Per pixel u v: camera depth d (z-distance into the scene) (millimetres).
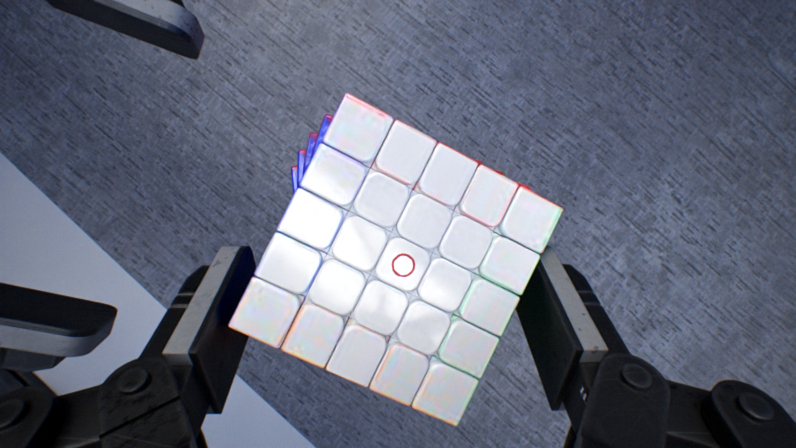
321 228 93
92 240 404
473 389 99
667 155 416
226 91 408
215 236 406
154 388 71
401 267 96
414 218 96
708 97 418
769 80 419
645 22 417
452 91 413
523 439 410
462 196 98
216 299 91
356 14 411
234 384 405
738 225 417
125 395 70
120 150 405
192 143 407
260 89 409
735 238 417
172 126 406
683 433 70
